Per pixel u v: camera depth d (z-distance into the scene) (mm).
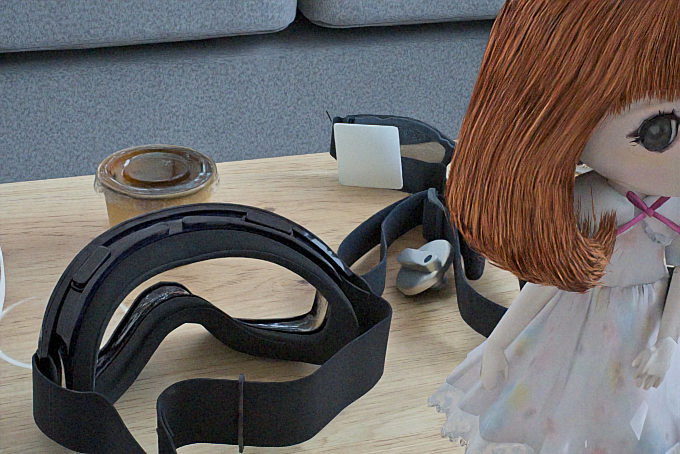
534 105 459
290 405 639
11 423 676
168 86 1470
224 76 1483
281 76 1503
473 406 547
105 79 1445
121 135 1482
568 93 451
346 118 918
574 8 447
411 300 795
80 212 882
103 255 657
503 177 474
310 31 1530
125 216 797
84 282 646
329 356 711
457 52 1554
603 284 520
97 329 633
